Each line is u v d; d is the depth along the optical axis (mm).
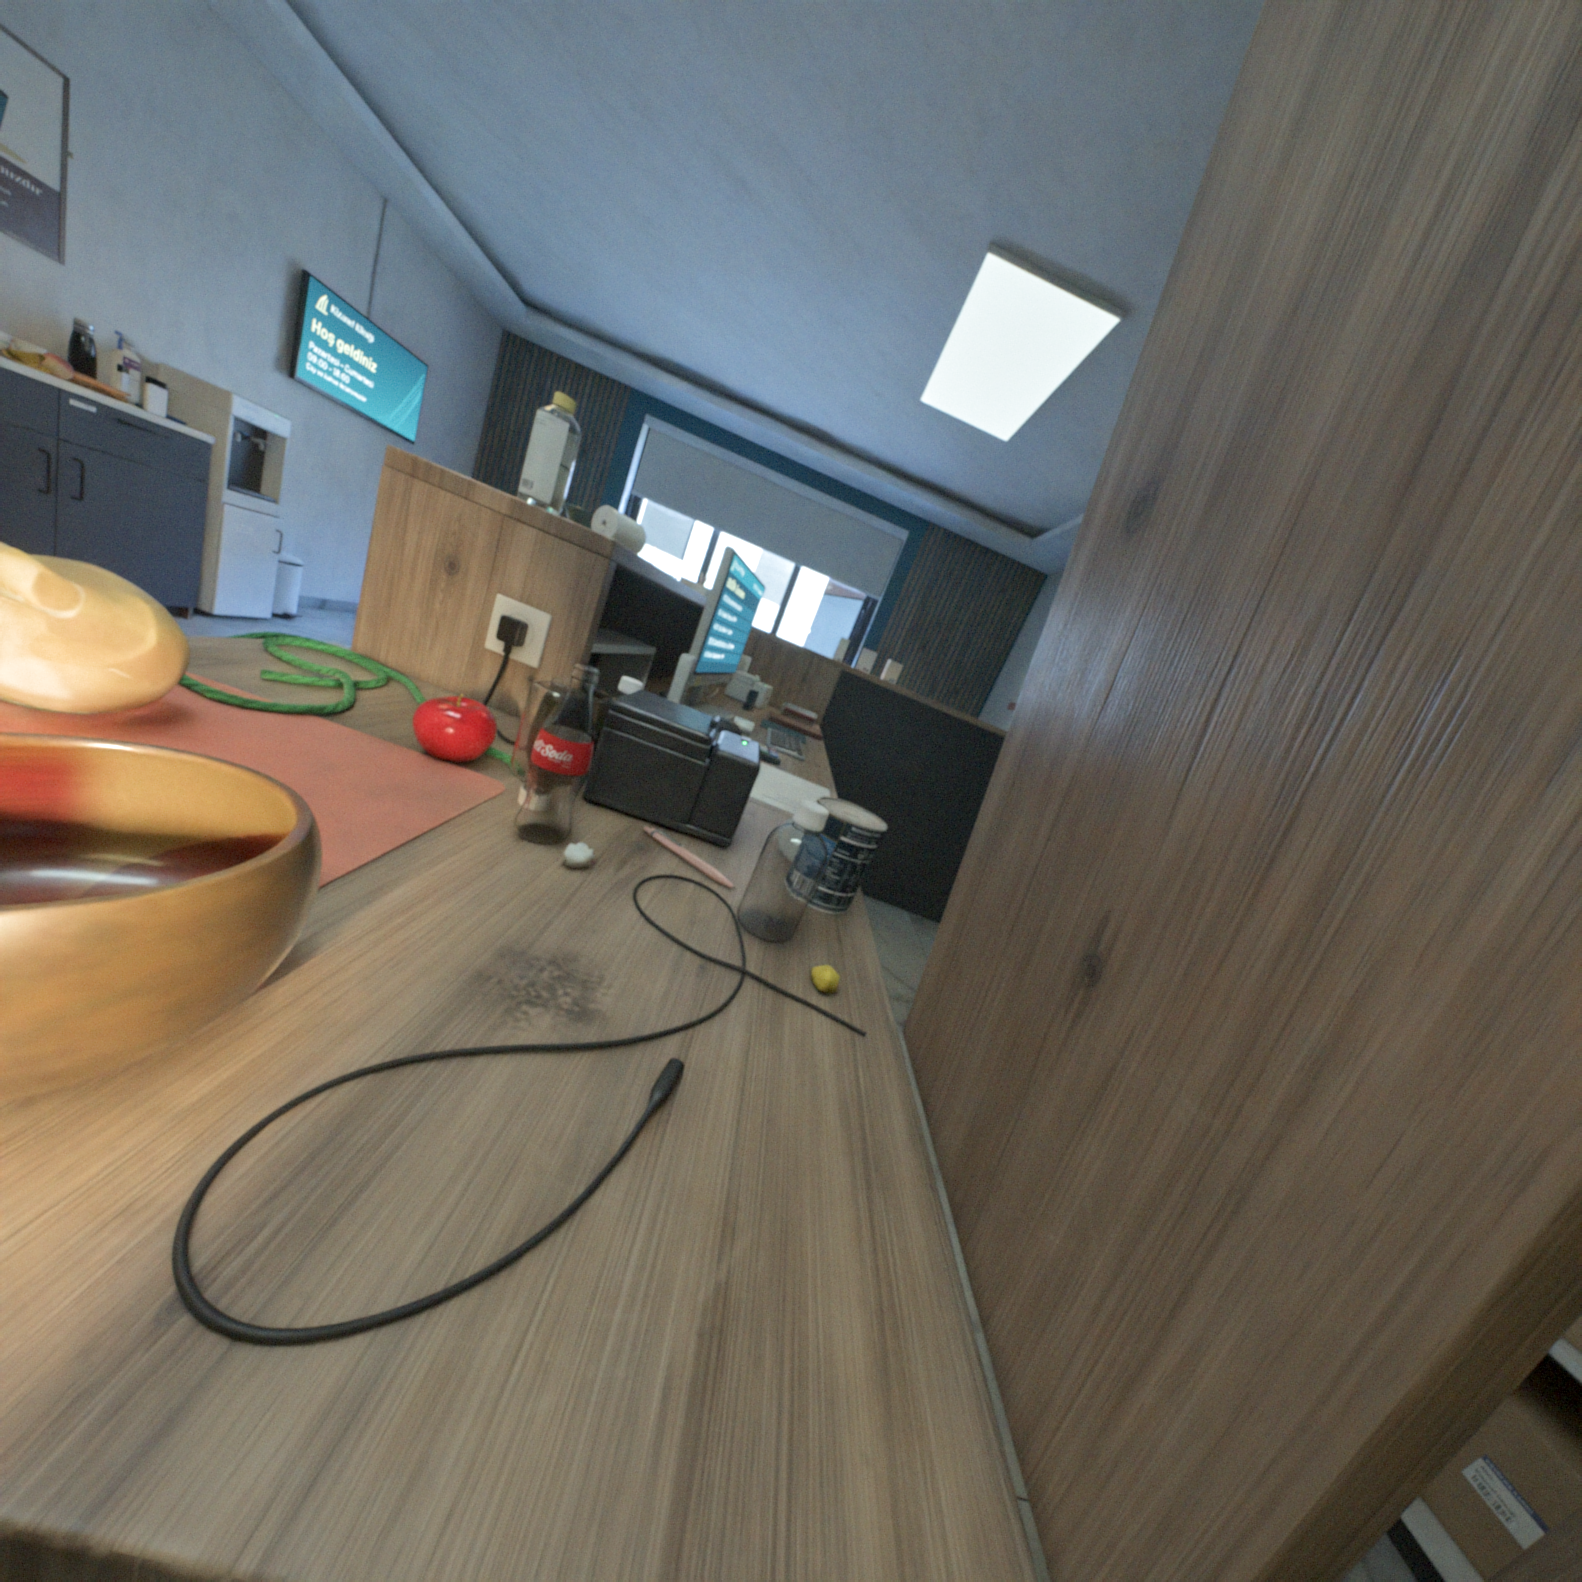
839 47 1595
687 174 2288
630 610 1326
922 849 2627
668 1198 243
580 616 781
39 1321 148
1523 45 143
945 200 1931
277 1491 138
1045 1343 201
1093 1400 175
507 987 321
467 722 558
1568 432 115
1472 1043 108
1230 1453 133
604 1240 218
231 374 2784
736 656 1696
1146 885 206
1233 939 165
